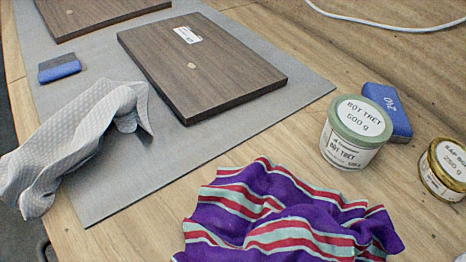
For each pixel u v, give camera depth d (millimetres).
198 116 427
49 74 465
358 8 563
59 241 287
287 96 498
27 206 281
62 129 361
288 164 402
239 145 417
